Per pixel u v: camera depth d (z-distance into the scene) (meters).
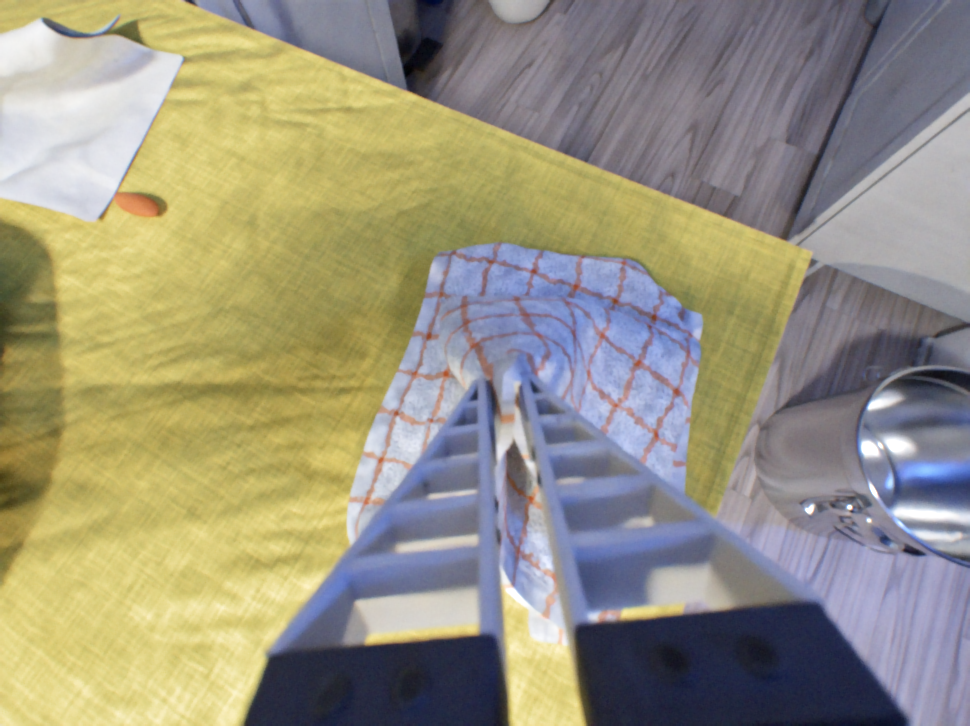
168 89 0.318
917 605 0.872
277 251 0.276
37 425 0.248
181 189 0.292
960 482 0.805
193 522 0.229
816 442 0.781
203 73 0.322
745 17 1.345
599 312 0.206
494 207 0.279
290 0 0.682
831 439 0.747
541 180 0.284
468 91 1.301
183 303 0.267
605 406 0.197
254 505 0.231
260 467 0.236
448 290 0.239
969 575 0.885
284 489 0.233
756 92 1.260
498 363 0.120
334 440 0.239
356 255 0.273
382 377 0.249
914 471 0.895
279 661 0.056
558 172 0.285
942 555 0.629
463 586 0.069
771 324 0.250
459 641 0.054
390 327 0.258
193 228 0.283
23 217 0.290
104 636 0.215
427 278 0.266
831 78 1.264
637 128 1.239
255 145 0.301
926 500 0.857
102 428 0.246
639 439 0.199
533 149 0.291
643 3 1.378
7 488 0.238
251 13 0.638
